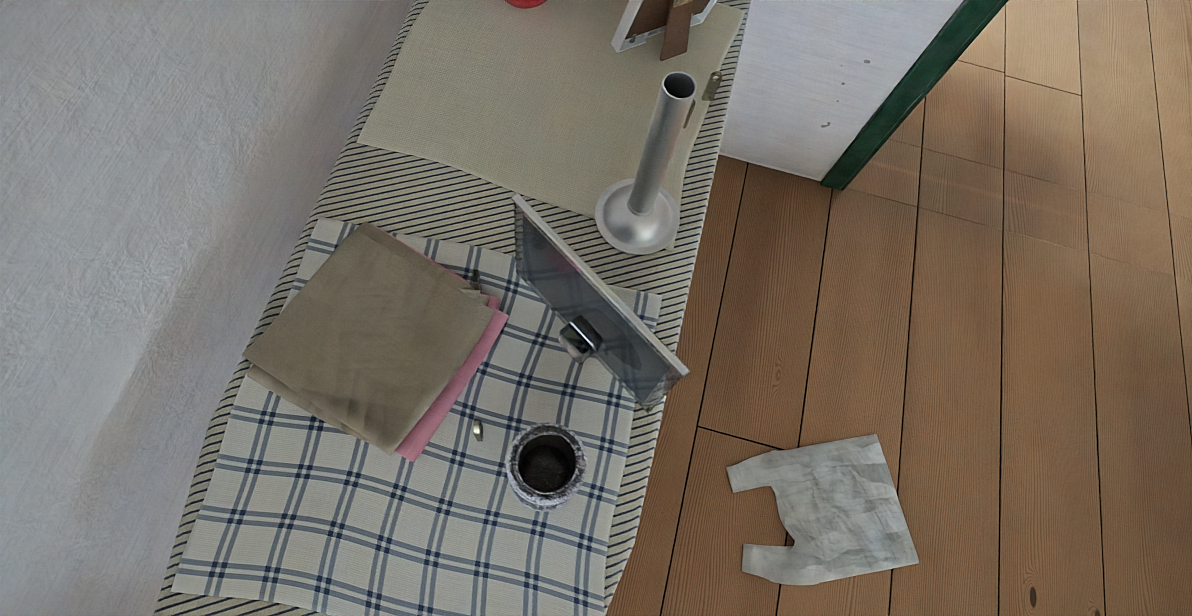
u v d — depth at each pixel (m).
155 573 0.622
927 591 1.310
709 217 1.589
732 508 1.339
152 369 0.536
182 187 0.512
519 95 0.629
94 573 0.534
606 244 0.578
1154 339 1.566
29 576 0.464
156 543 0.610
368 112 0.608
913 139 1.728
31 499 0.447
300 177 0.691
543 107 0.626
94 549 0.525
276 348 0.510
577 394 0.525
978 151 1.731
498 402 0.518
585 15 0.673
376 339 0.519
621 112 0.631
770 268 1.551
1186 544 1.389
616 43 0.648
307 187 0.712
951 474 1.403
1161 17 1.978
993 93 1.810
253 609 0.451
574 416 0.518
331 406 0.490
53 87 0.380
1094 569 1.353
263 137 0.603
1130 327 1.573
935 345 1.512
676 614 1.257
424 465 0.495
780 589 1.290
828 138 1.505
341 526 0.475
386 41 0.810
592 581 0.474
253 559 0.462
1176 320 1.590
